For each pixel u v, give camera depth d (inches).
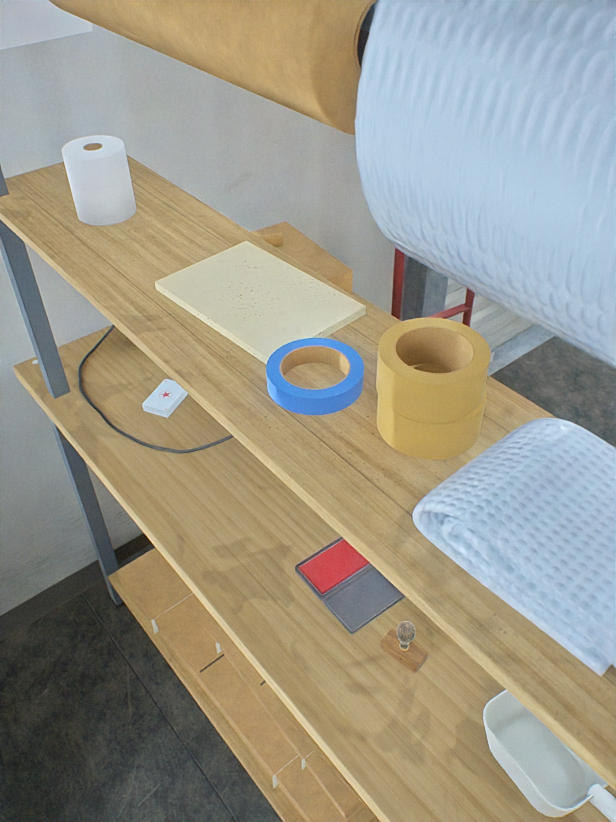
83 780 69.90
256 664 41.50
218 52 28.10
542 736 37.65
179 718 74.27
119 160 42.59
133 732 73.28
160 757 71.39
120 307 37.57
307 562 45.53
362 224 83.76
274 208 74.09
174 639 71.41
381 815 35.38
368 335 35.38
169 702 75.55
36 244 42.68
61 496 75.93
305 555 46.61
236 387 32.60
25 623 82.20
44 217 45.20
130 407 57.63
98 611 83.81
